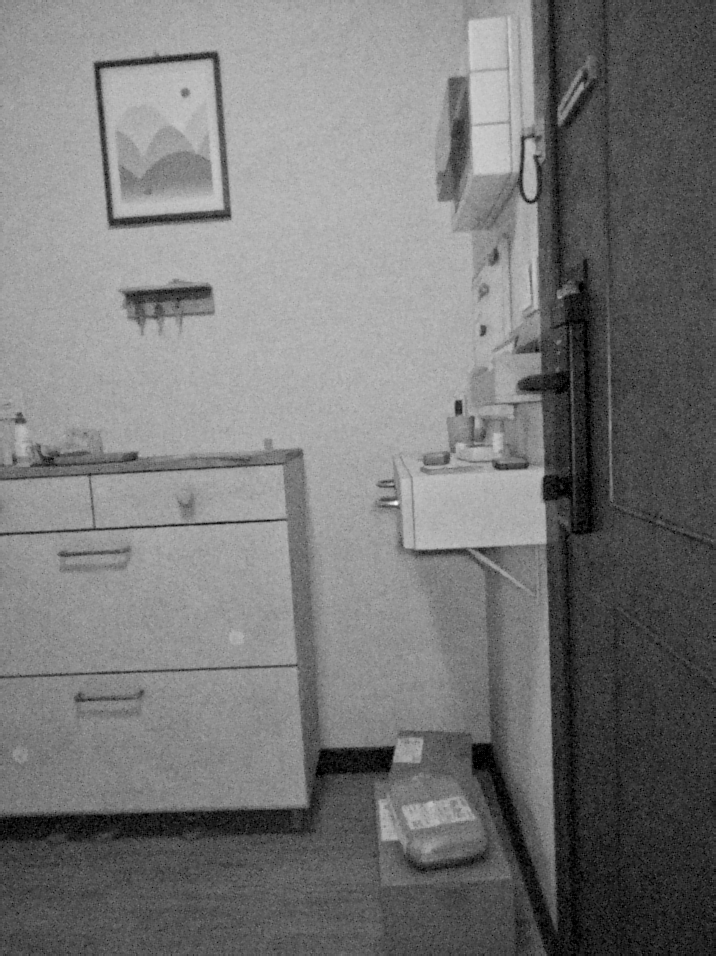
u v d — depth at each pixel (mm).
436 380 1641
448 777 1322
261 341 1650
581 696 870
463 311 1620
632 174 610
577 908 952
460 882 1087
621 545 691
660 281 563
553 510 920
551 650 975
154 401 1679
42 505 1399
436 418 1652
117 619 1419
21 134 1621
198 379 1668
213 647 1416
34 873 1425
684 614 552
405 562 1695
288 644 1408
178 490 1382
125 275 1647
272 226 1619
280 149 1598
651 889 659
